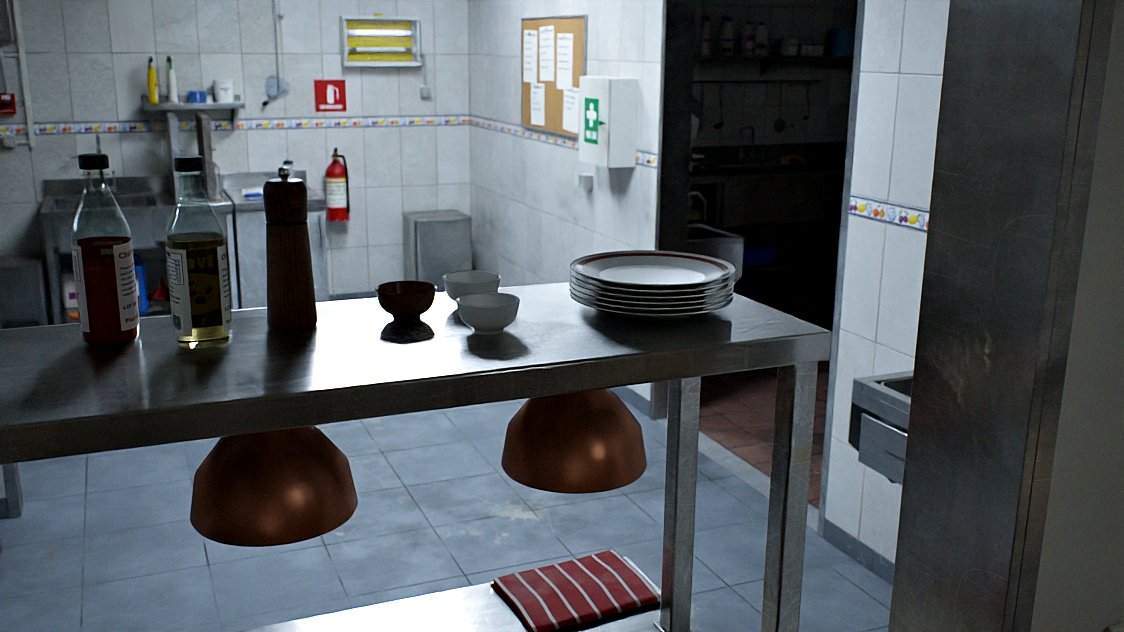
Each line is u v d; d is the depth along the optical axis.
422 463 4.671
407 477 4.519
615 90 5.015
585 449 1.217
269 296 1.175
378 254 7.445
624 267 1.330
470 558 3.816
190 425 0.944
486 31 6.972
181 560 3.784
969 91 0.982
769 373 5.992
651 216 5.045
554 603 1.637
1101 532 1.030
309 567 3.742
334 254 7.325
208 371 1.035
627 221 5.288
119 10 6.457
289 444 1.115
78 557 3.799
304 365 1.057
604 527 4.070
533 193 6.448
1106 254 0.942
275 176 7.015
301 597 3.540
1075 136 0.892
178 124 6.739
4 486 4.069
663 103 4.838
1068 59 0.878
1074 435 0.982
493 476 4.538
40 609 3.451
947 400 1.046
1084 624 1.053
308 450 1.122
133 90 6.592
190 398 0.957
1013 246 0.951
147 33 6.546
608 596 1.658
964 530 1.040
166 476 4.508
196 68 6.702
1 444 0.887
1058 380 0.954
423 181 7.445
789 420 1.227
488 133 7.118
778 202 7.777
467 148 7.512
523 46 6.348
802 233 8.797
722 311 1.284
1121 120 0.910
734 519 4.147
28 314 6.331
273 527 1.085
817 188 7.881
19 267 6.250
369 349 1.113
